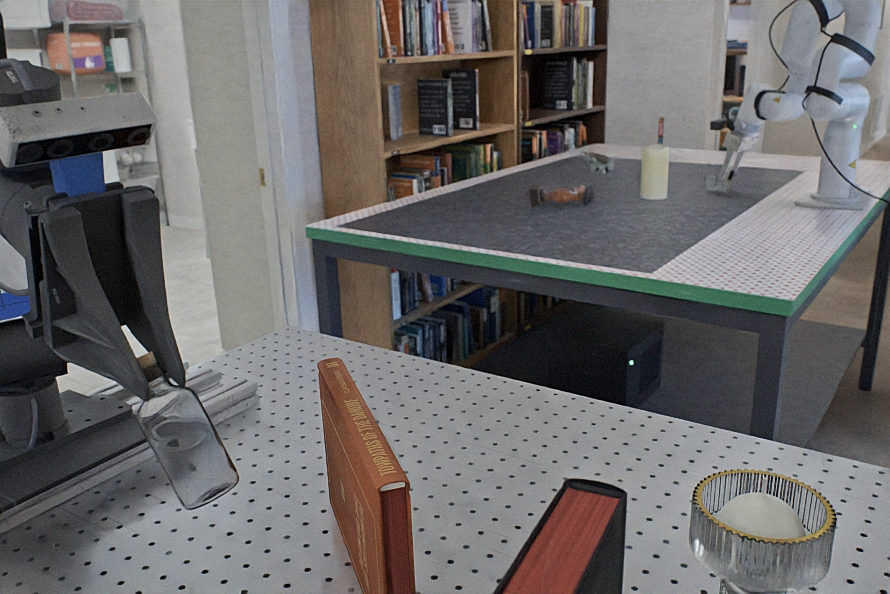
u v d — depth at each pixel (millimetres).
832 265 1732
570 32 3567
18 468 801
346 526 702
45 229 455
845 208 2118
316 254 2127
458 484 820
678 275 1592
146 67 5809
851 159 2129
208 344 3736
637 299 1619
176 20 5563
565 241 1871
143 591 671
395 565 563
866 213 2069
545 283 1736
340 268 2794
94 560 713
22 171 539
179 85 5737
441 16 2762
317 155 2707
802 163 2848
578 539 380
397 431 934
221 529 755
